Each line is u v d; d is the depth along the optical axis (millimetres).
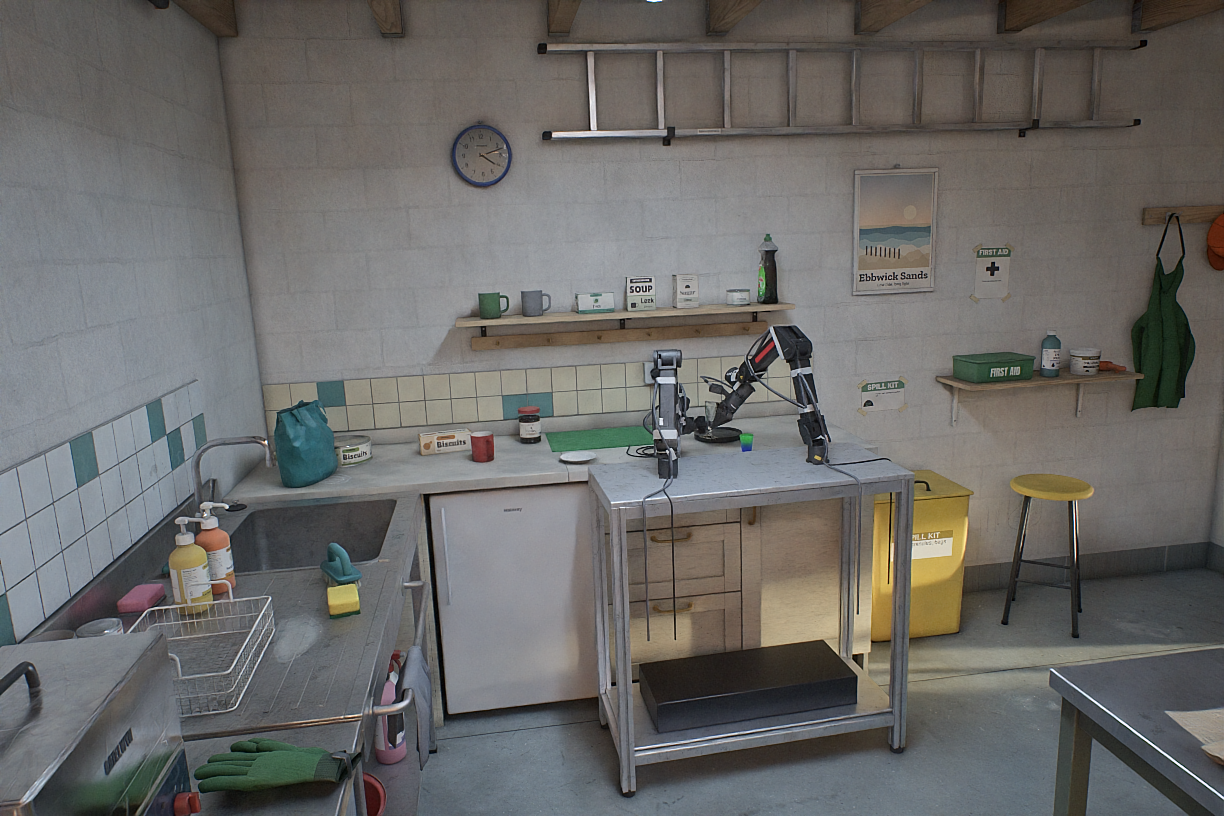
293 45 2958
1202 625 3428
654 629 2964
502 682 2925
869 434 3592
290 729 1342
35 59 1687
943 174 3417
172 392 2271
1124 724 1302
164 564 2083
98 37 1981
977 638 3394
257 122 2988
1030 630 3443
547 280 3254
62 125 1778
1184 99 3516
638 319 3339
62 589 1634
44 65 1721
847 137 3327
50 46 1751
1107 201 3552
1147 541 3917
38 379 1615
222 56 2930
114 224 1997
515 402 3320
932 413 3618
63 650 1034
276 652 1614
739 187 3299
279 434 2680
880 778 2554
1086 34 3396
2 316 1510
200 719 1391
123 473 1936
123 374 1989
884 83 3307
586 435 3263
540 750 2763
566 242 3237
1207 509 3934
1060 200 3518
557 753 2743
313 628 1710
